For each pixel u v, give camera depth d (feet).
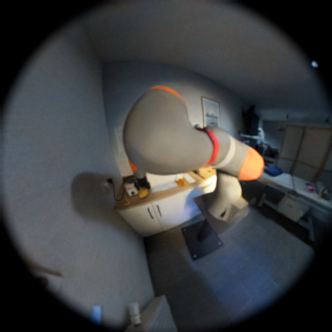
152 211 2.037
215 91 3.079
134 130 0.264
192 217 3.221
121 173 2.904
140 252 1.677
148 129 0.265
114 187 2.032
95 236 0.661
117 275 0.468
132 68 1.576
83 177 0.900
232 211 0.941
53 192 0.333
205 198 1.724
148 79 1.975
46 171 0.294
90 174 1.106
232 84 2.673
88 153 1.133
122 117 2.235
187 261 1.626
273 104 2.770
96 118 1.449
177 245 2.302
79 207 0.638
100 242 0.678
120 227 1.480
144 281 0.802
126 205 1.662
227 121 4.185
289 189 1.120
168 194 1.976
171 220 2.607
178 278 1.090
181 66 2.013
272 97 2.100
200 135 0.382
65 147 0.584
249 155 0.561
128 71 1.586
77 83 0.546
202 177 2.492
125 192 2.175
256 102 3.714
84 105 0.910
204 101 3.069
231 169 0.665
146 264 1.481
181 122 0.309
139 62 1.532
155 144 0.277
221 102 3.485
